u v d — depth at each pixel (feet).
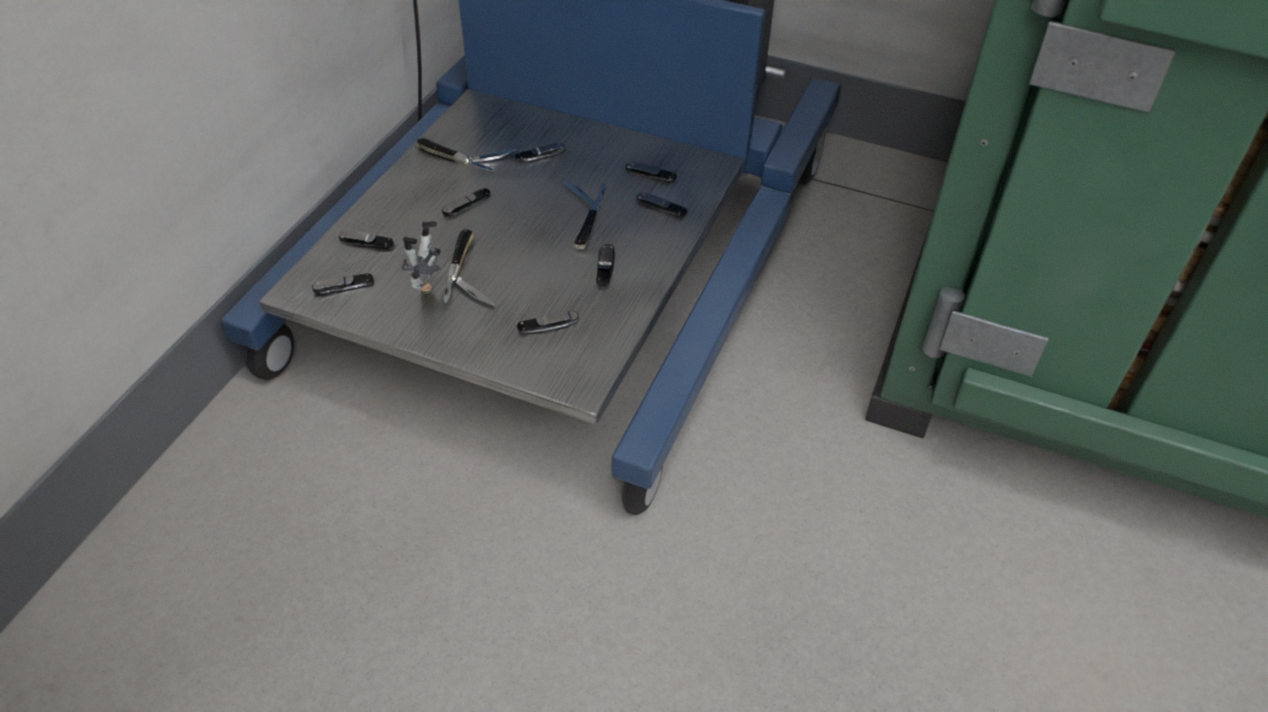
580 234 4.165
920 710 3.417
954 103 5.330
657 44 4.379
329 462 4.099
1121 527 3.942
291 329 4.616
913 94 5.390
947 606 3.694
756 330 4.661
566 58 4.623
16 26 2.921
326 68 4.401
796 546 3.864
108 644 3.524
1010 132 3.122
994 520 3.958
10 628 3.554
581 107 4.787
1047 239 3.219
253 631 3.575
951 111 5.369
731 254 4.402
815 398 4.382
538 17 4.525
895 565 3.812
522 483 4.046
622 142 4.684
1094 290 3.279
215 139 3.882
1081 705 3.432
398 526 3.895
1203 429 3.486
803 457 4.160
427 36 5.094
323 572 3.748
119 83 3.356
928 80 5.323
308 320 3.870
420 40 4.781
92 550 3.788
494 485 4.037
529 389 3.629
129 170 3.517
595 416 3.558
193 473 4.047
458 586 3.720
